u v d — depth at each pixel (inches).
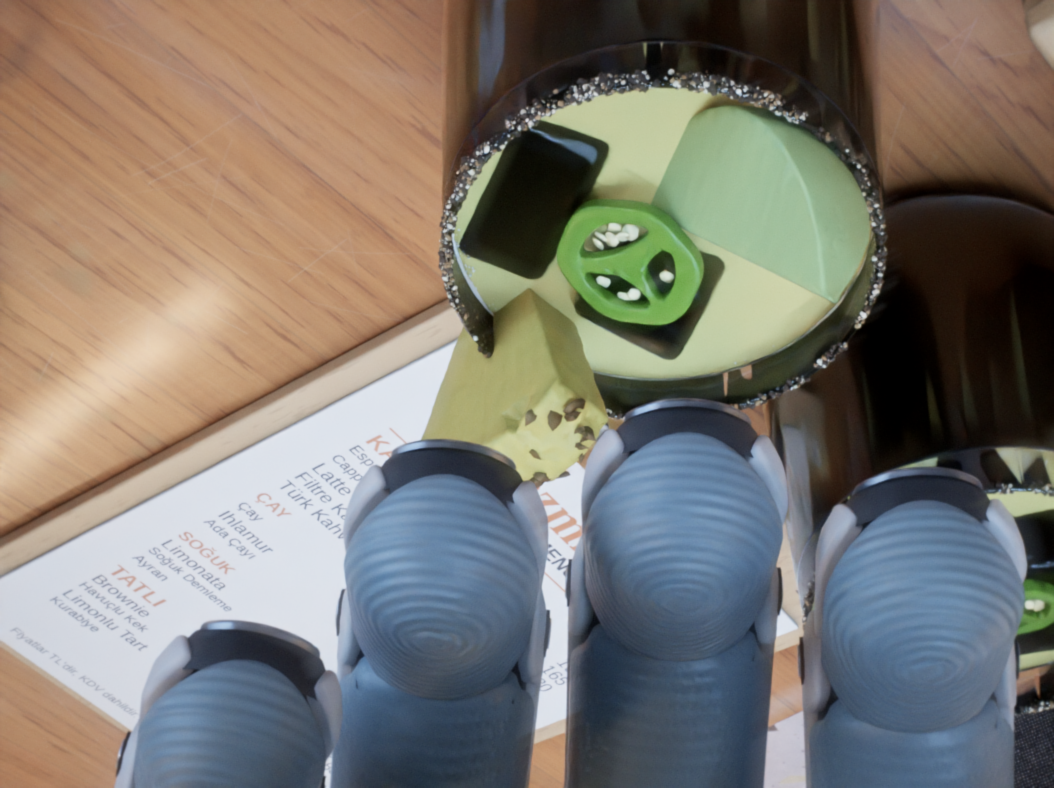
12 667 21.94
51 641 21.02
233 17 15.06
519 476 4.41
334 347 17.78
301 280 17.16
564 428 11.78
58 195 16.54
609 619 4.92
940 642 4.34
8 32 15.27
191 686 3.98
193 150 16.09
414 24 15.03
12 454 19.13
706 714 5.08
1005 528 4.44
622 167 11.95
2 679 22.13
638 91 10.96
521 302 12.71
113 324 17.69
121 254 17.02
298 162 16.14
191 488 18.96
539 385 11.82
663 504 4.38
